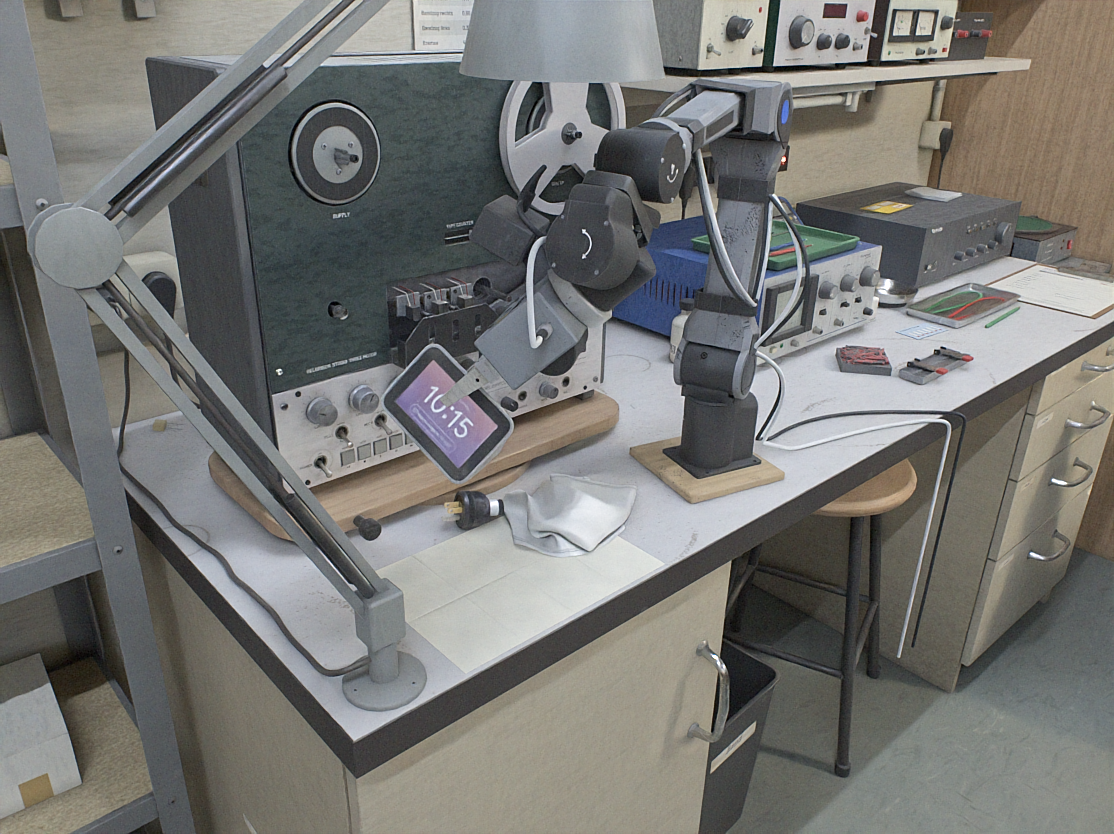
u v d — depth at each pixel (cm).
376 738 70.5
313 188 82.8
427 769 79.9
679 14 126.8
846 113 209.7
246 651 83.7
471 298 97.7
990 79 227.9
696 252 145.9
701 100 84.1
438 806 82.7
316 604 84.4
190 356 54.3
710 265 101.7
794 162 202.3
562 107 97.6
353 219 87.1
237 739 98.8
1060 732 181.0
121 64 105.8
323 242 85.7
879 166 227.3
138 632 96.1
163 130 49.3
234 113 50.2
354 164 84.8
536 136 96.5
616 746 100.8
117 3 103.5
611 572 90.0
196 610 97.2
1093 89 211.7
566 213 68.0
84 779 106.5
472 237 73.4
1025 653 202.9
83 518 93.5
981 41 185.3
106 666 124.5
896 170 233.6
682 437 108.5
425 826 82.4
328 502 94.7
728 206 99.6
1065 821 161.2
